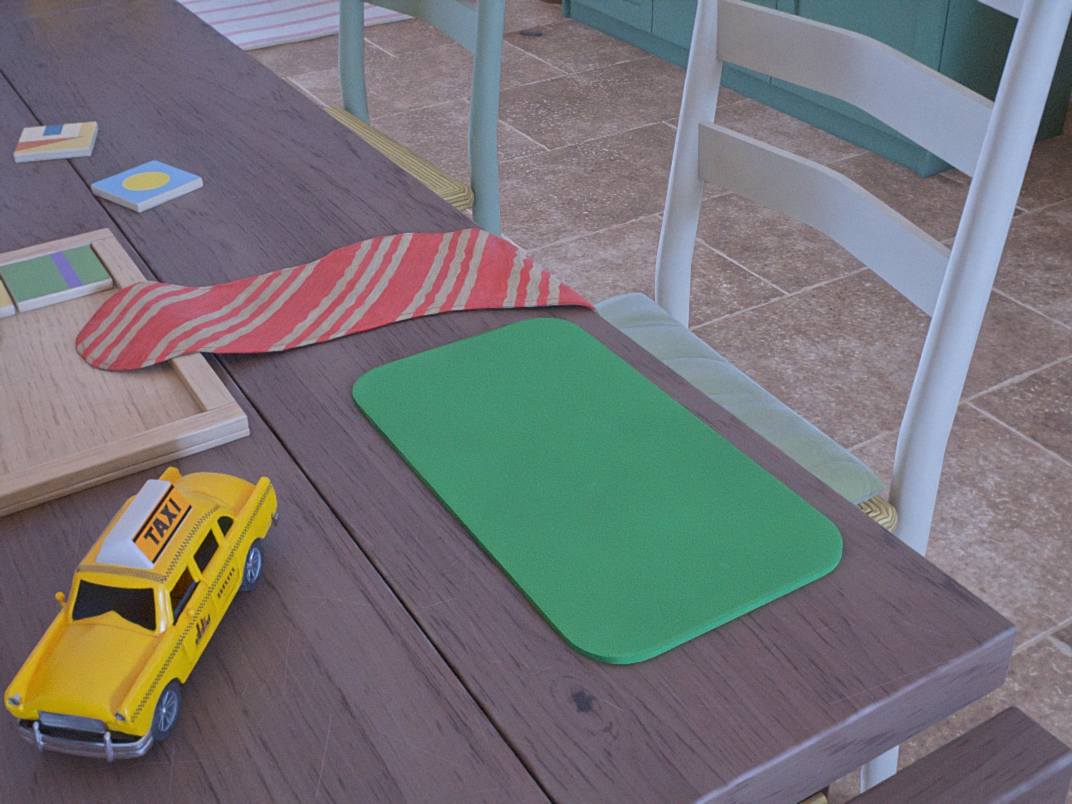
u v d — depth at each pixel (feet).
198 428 1.764
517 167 8.873
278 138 2.787
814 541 1.564
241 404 1.880
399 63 10.873
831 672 1.391
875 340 6.750
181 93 3.054
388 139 5.414
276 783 1.281
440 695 1.377
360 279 2.193
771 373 6.498
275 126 2.850
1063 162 8.699
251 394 1.903
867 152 8.939
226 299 2.143
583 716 1.346
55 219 2.455
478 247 2.257
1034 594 5.050
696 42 3.633
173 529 1.387
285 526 1.632
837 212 3.361
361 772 1.290
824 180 3.375
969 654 1.411
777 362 6.587
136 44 3.396
